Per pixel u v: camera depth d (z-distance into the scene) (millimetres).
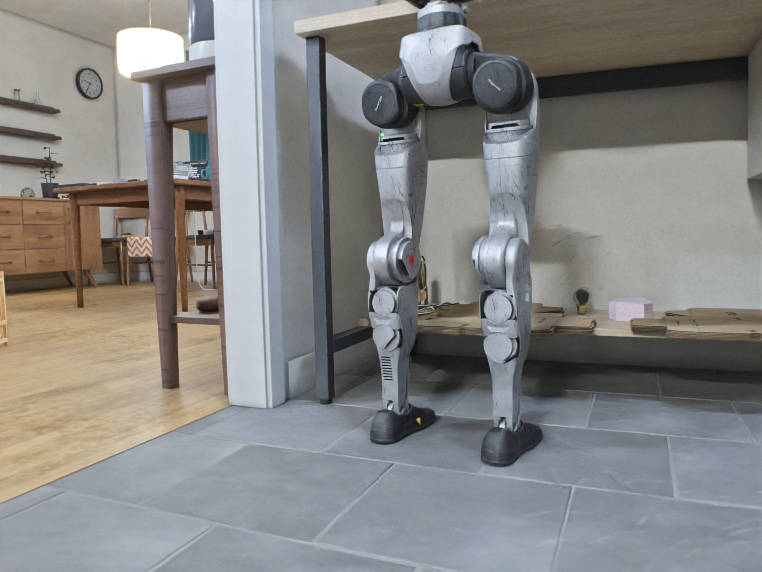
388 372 1196
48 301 4222
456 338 2003
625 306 1515
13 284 5183
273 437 1215
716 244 1686
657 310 1761
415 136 1182
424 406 1418
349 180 1822
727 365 1692
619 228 1784
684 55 1569
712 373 1670
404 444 1161
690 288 1721
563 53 1548
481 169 1932
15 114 5176
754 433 1159
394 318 1157
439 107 1914
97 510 890
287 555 756
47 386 1676
